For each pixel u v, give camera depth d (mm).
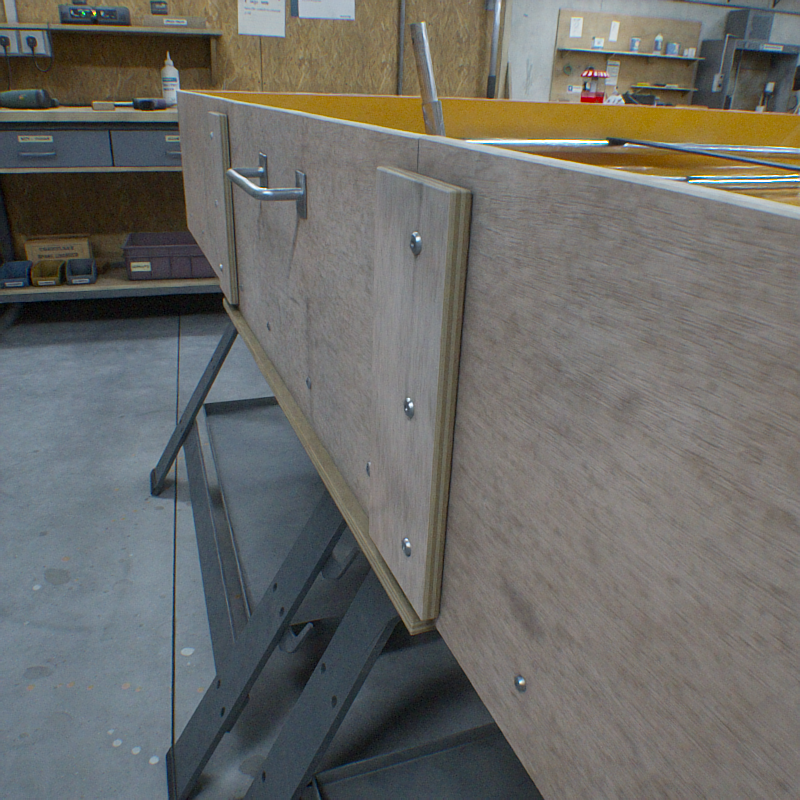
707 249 187
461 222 306
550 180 250
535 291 269
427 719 1203
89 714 1181
